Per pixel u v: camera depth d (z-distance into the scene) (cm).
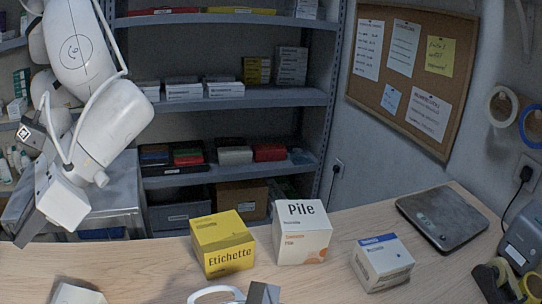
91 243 46.2
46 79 48.4
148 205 177.8
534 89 45.4
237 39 155.4
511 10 46.3
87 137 29.8
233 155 153.1
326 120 150.3
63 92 48.4
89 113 30.7
